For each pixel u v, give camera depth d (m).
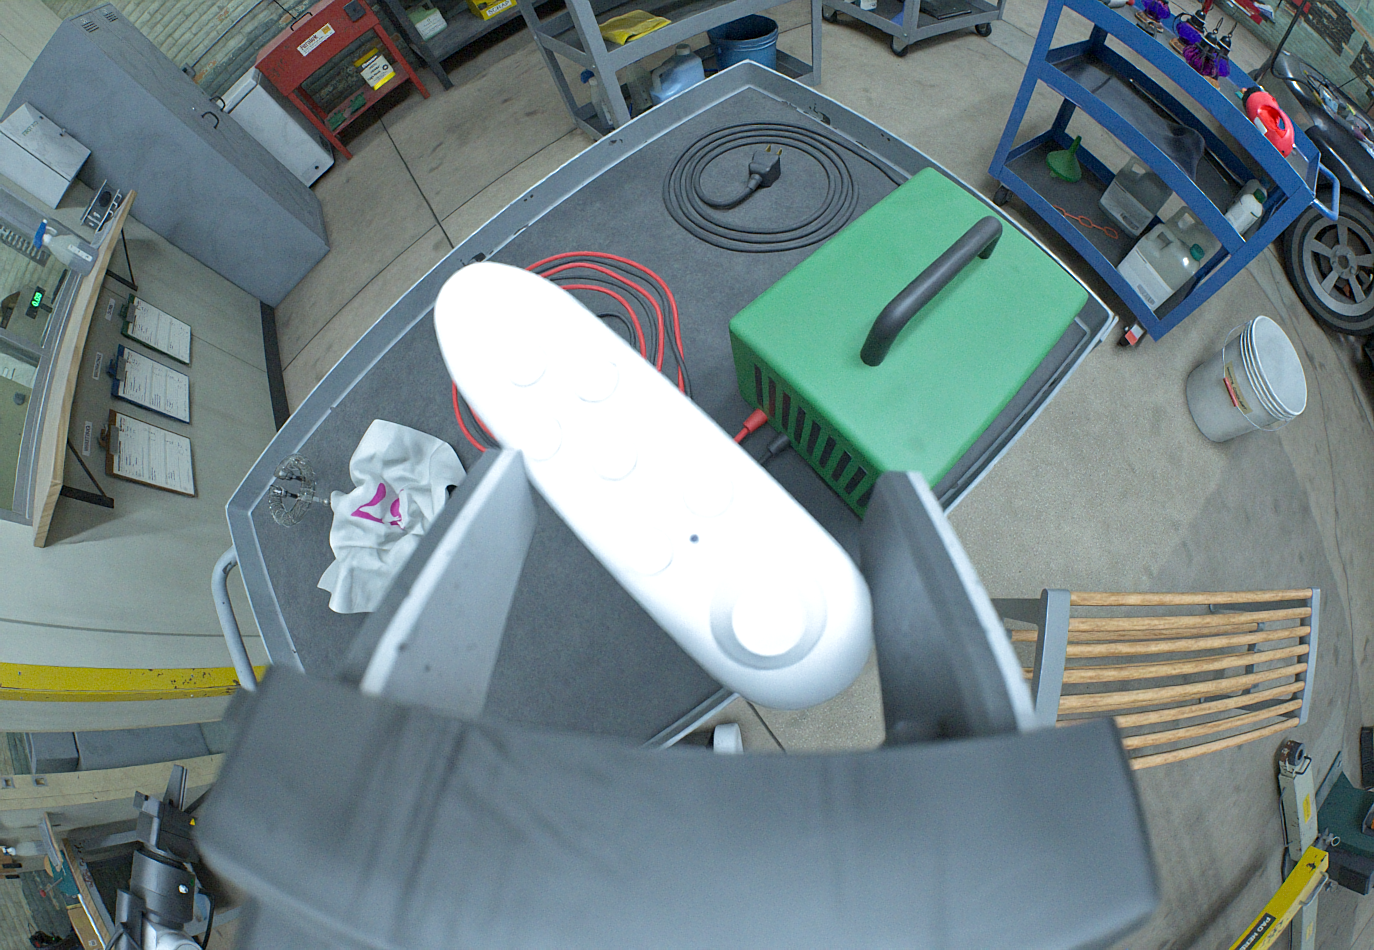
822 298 0.268
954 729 0.051
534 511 0.108
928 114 1.399
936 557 0.070
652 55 1.746
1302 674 0.423
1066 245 1.187
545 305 0.098
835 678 0.086
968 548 1.083
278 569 0.458
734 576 0.087
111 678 0.492
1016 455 1.103
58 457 0.430
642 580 0.092
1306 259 0.735
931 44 1.500
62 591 0.455
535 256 0.472
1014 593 1.031
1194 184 0.550
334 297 1.750
